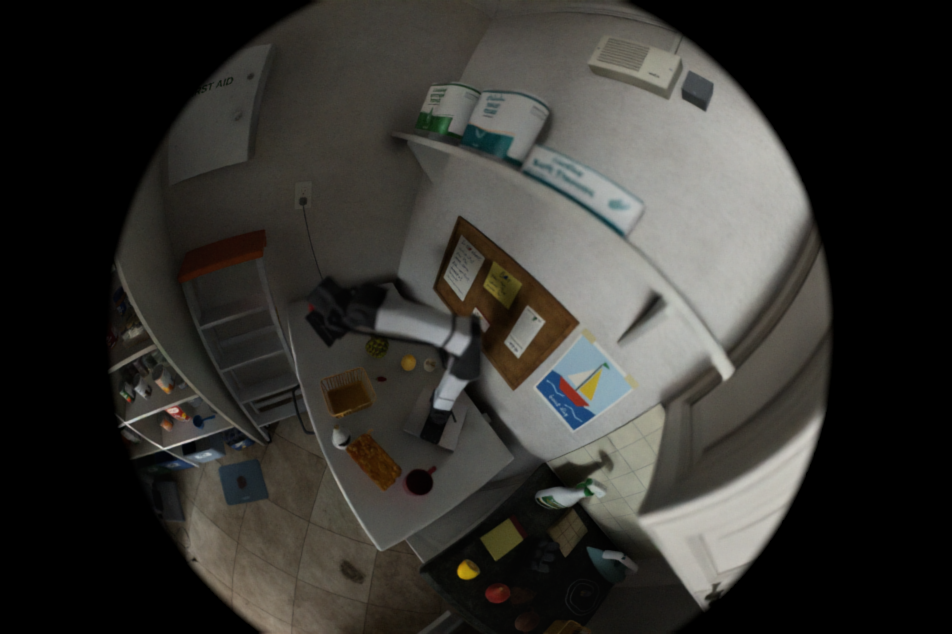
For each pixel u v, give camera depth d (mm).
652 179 302
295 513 773
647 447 435
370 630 364
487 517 562
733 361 221
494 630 238
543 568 401
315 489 948
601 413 547
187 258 317
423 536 734
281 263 735
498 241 682
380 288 410
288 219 629
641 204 241
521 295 663
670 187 278
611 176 371
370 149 636
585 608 295
